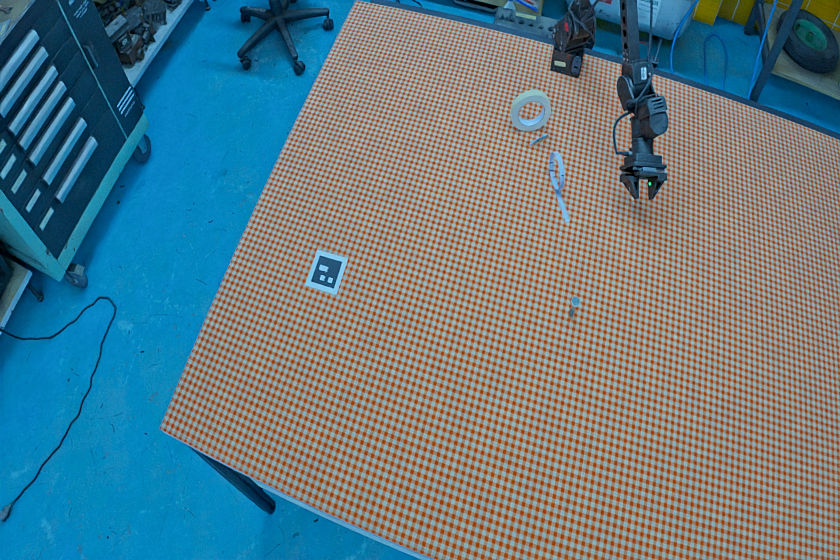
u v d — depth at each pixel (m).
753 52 2.850
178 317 2.207
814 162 1.452
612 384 1.182
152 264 2.330
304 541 1.802
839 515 1.009
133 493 1.875
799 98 2.685
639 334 1.233
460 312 1.276
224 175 2.541
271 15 2.859
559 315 1.264
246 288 1.323
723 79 2.731
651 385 1.176
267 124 2.678
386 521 1.071
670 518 1.044
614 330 1.241
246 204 2.458
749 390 1.156
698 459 1.095
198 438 1.154
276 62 2.885
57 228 2.055
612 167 1.455
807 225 1.352
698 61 2.810
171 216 2.445
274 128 2.663
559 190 1.424
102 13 2.597
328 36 2.962
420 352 1.235
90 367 2.109
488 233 1.372
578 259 1.329
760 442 1.100
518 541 1.044
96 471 1.910
